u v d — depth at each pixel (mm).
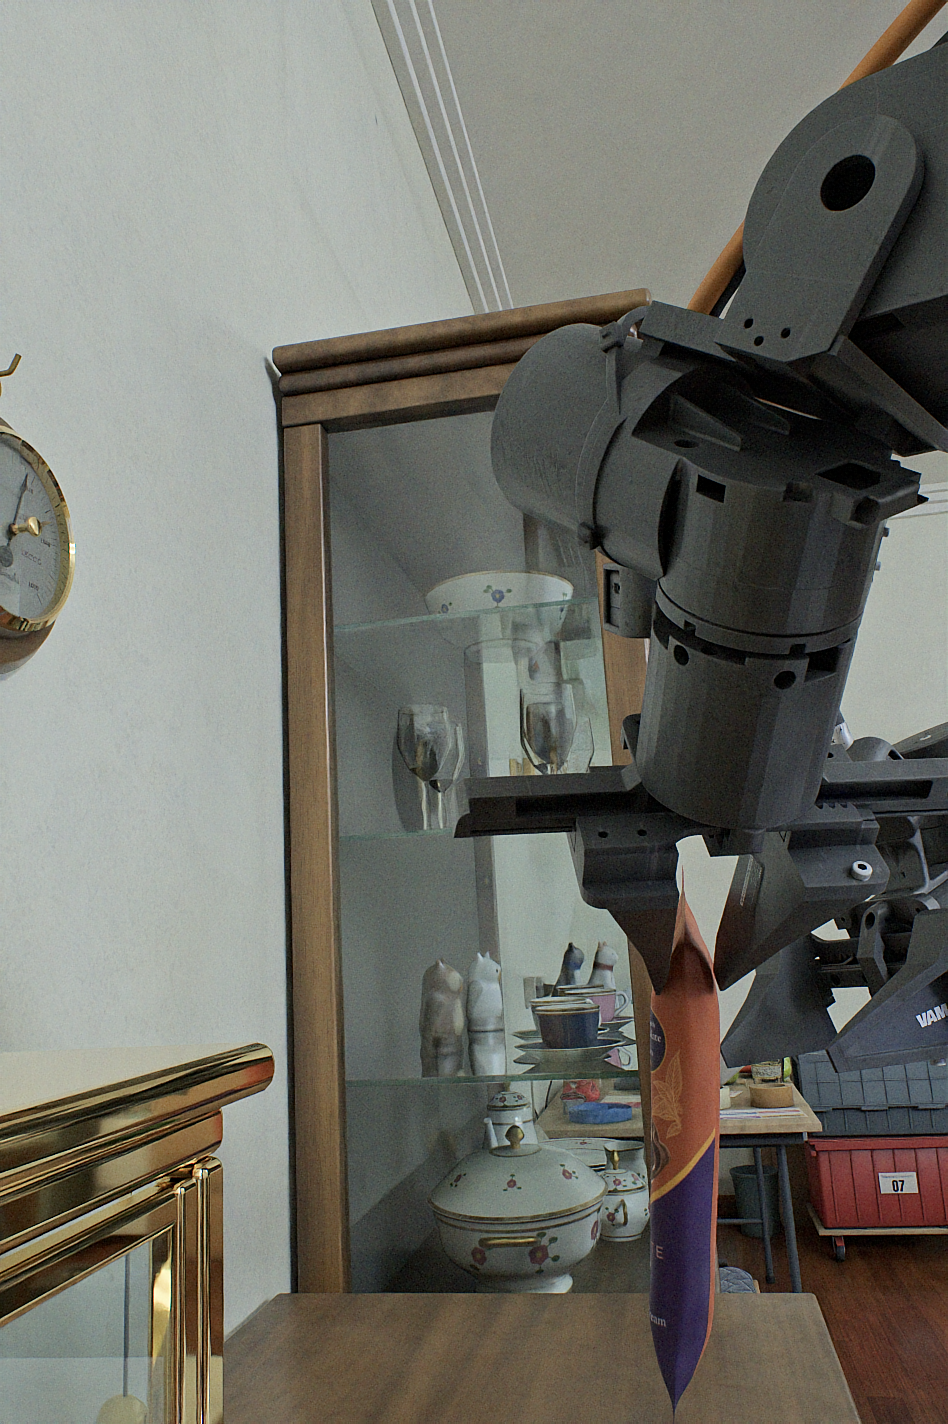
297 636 1234
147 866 882
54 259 827
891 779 332
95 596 840
